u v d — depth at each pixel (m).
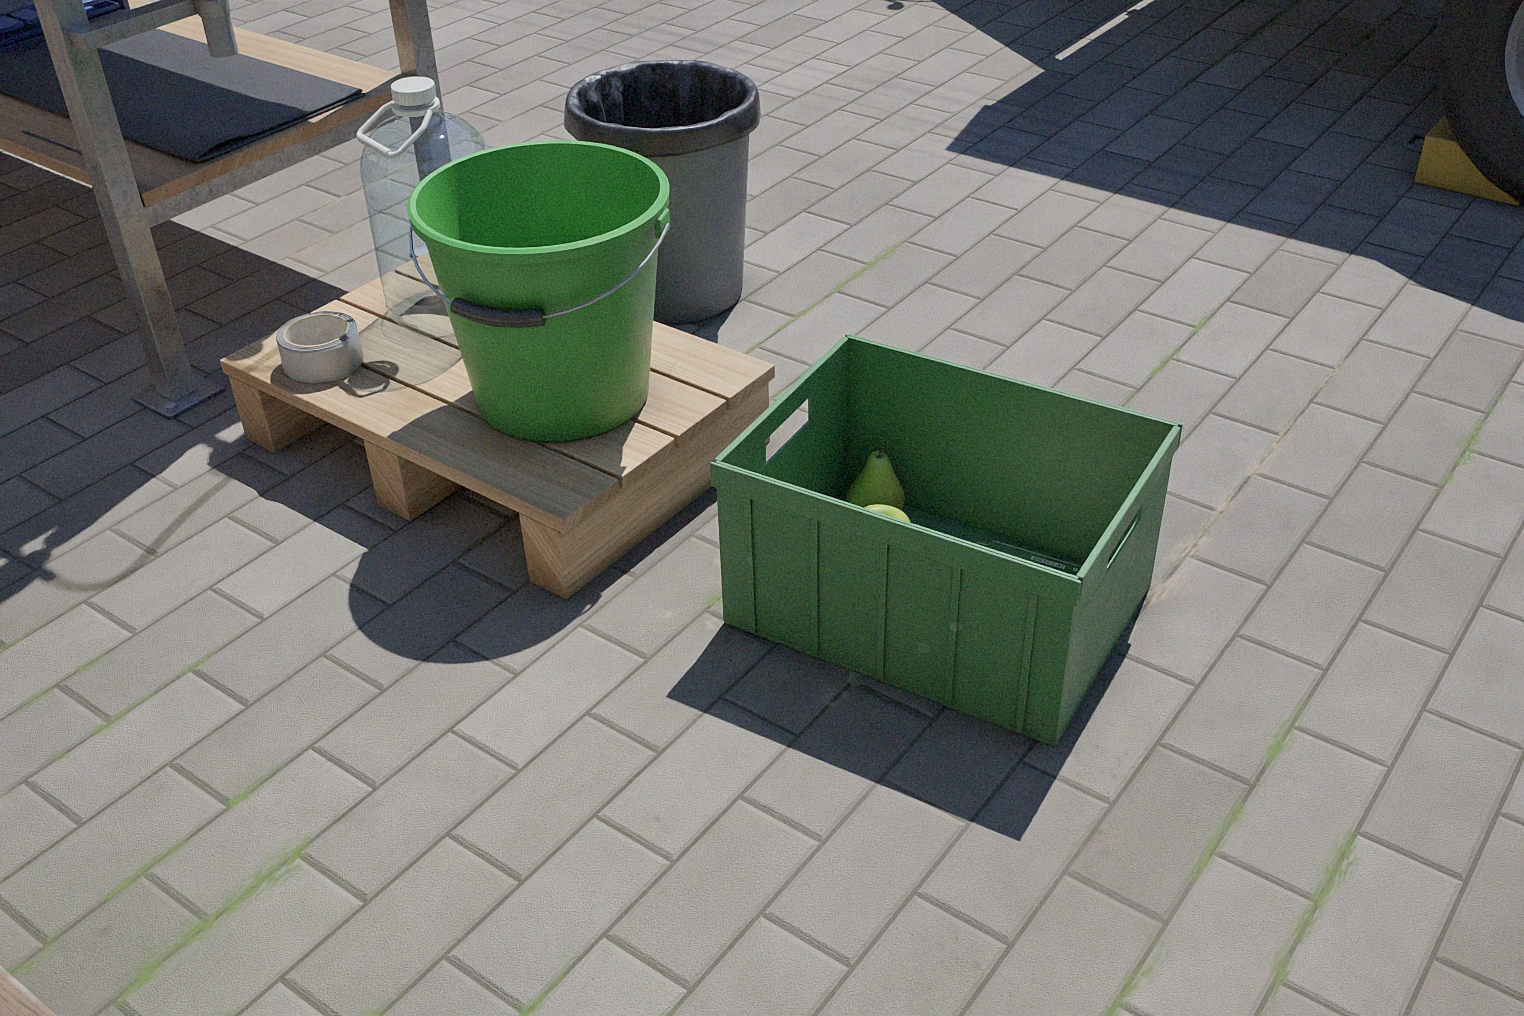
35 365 2.154
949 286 2.270
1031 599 1.400
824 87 2.937
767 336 2.163
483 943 1.322
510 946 1.319
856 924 1.328
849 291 2.266
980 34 3.155
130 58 2.287
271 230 2.489
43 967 1.314
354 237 2.460
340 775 1.490
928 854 1.389
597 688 1.581
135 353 2.174
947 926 1.323
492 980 1.291
